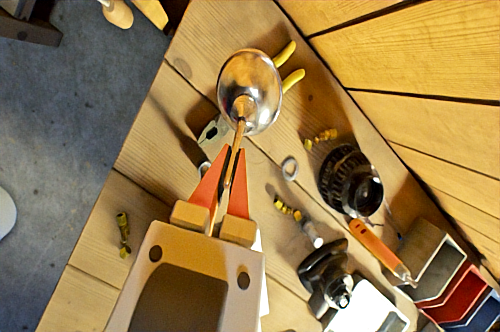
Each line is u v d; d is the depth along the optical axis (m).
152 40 1.121
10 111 1.074
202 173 0.396
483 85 0.228
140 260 0.099
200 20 0.380
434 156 0.418
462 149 0.334
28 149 1.127
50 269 1.295
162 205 0.444
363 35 0.305
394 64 0.303
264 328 0.578
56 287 0.441
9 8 0.754
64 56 1.064
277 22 0.405
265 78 0.211
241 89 0.209
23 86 1.061
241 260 0.104
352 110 0.478
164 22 0.370
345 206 0.448
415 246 0.568
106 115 1.161
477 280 0.615
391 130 0.464
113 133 1.188
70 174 1.194
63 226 1.252
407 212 0.580
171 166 0.429
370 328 0.656
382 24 0.265
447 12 0.199
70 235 1.271
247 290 0.096
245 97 0.206
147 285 0.078
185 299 0.077
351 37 0.327
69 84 1.096
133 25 1.090
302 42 0.423
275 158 0.469
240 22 0.393
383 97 0.387
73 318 0.464
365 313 0.636
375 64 0.334
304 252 0.544
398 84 0.330
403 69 0.298
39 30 0.892
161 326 0.072
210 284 0.085
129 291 0.091
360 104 0.479
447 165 0.403
